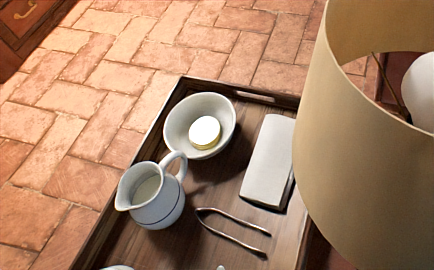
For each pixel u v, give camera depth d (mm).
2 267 1107
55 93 1508
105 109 1422
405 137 194
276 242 524
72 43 1692
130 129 1349
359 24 373
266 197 550
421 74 273
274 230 534
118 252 543
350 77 1372
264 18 1640
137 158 600
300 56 1470
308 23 1585
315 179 300
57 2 1765
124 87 1482
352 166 241
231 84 668
